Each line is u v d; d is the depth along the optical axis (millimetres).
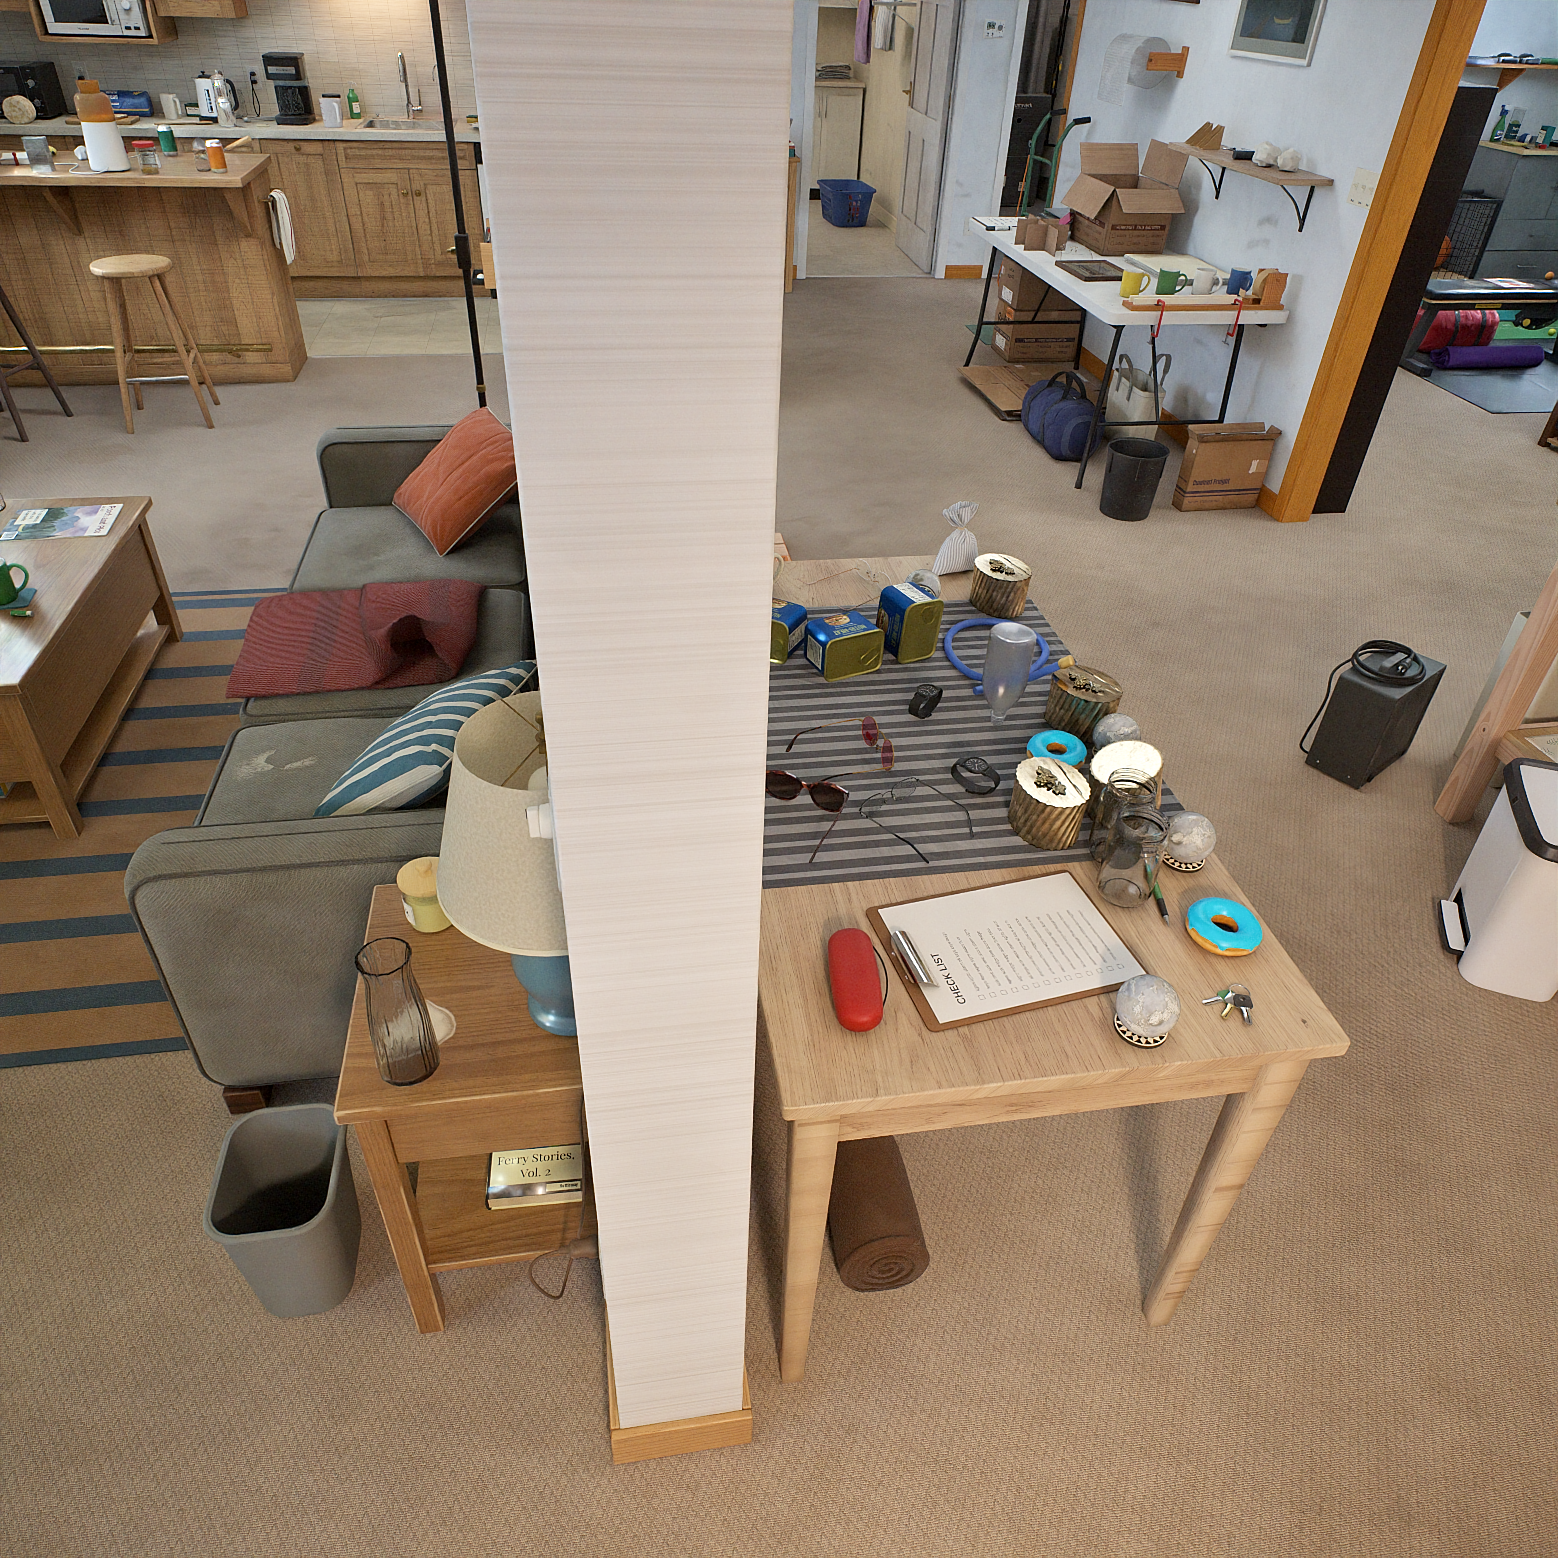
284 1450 1654
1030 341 6151
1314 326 4263
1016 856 1644
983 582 2220
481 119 629
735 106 645
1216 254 4873
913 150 7993
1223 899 1532
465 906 1320
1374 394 4347
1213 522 4525
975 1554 1577
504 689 2072
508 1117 1516
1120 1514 1624
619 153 650
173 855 1779
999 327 6278
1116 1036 1377
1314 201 4212
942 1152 2104
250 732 2384
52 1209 1949
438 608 2700
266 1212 1879
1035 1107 1423
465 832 1283
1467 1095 2254
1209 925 1490
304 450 4807
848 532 4325
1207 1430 1721
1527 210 7672
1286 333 4433
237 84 6462
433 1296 1737
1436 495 4843
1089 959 1475
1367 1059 2319
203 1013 1916
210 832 1825
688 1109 1197
